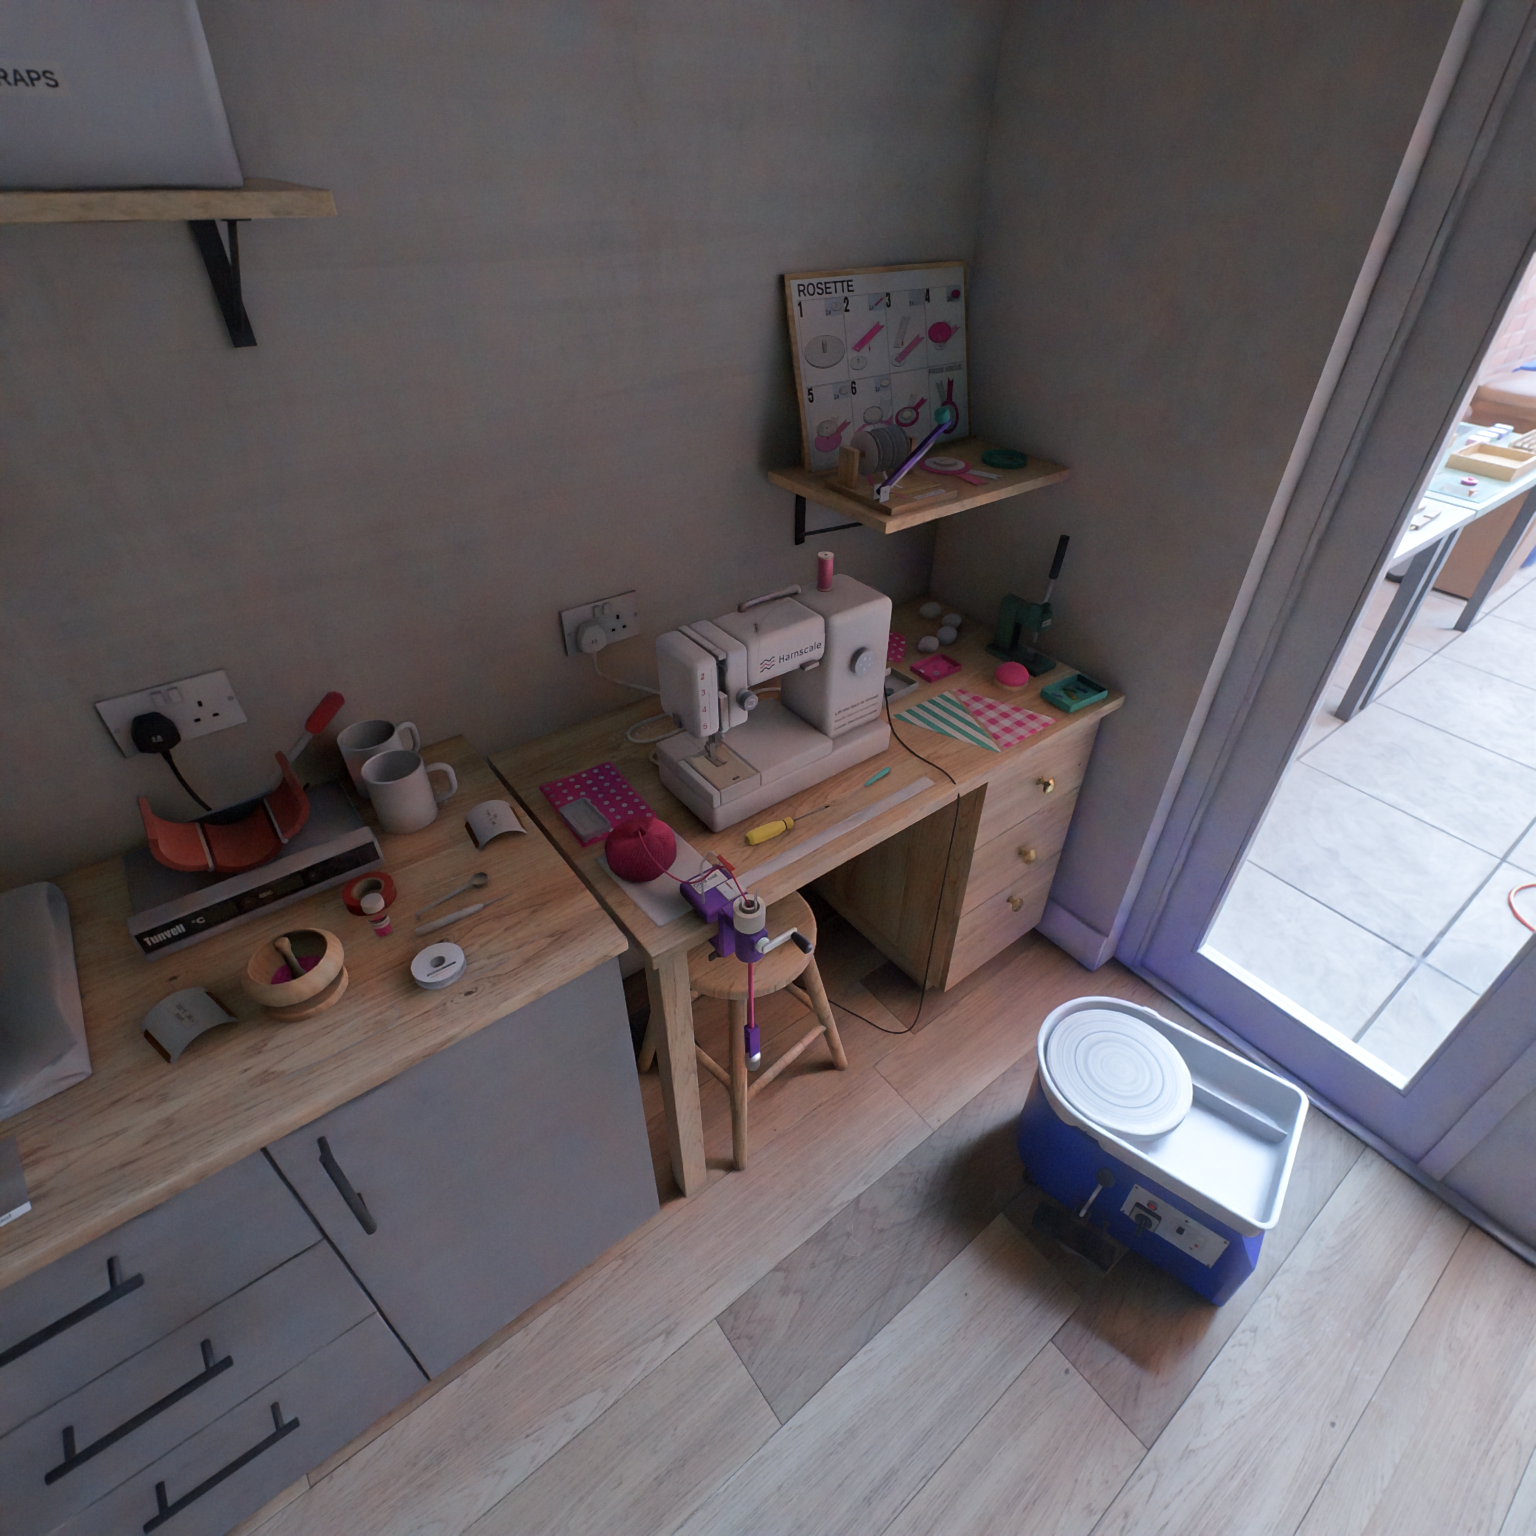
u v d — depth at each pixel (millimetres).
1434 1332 1434
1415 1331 1434
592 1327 1407
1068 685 1674
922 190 1442
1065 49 1322
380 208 982
